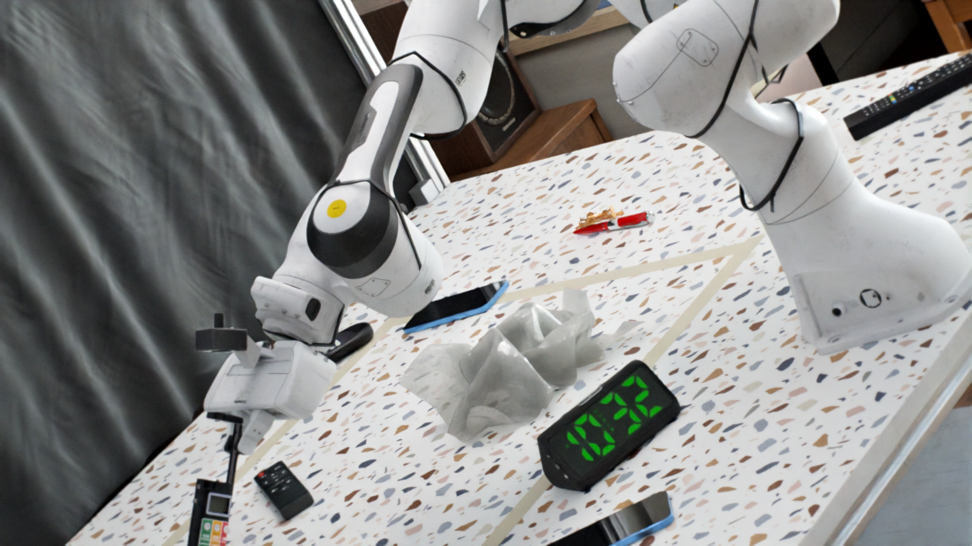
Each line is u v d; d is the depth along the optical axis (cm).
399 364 366.7
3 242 370.6
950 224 317.2
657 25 295.5
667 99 293.0
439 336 368.7
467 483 319.6
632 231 368.0
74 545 366.4
